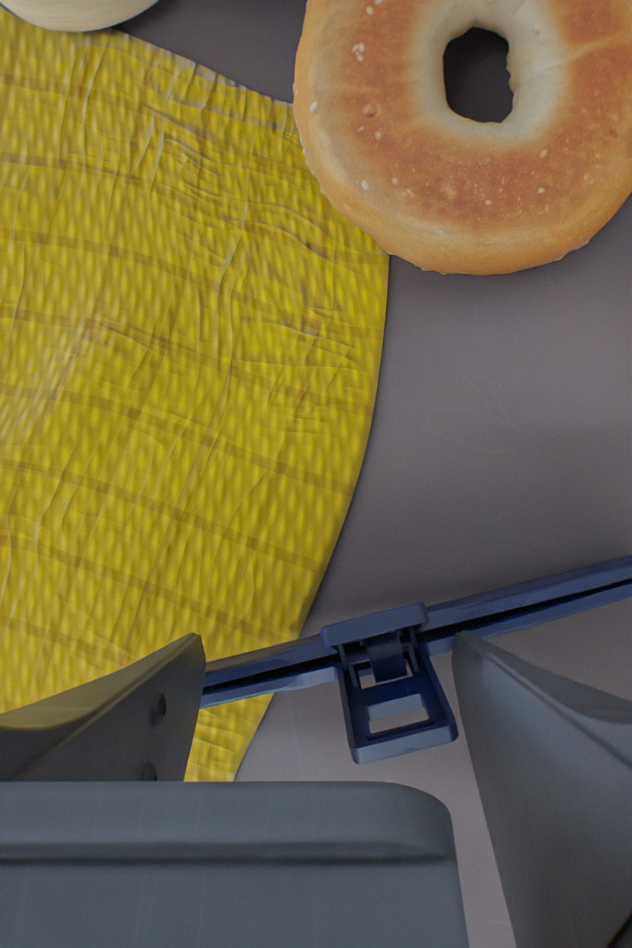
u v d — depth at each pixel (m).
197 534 0.185
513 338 0.182
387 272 0.183
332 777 0.183
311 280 0.184
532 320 0.182
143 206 0.188
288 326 0.185
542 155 0.155
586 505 0.180
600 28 0.151
